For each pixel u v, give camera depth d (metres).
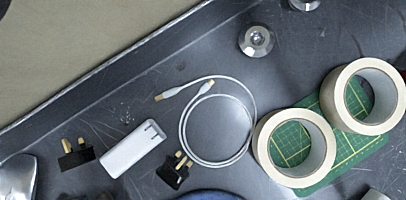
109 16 0.211
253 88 0.377
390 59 0.375
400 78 0.323
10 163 0.364
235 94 0.377
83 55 0.246
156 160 0.376
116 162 0.338
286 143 0.371
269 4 0.381
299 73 0.377
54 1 0.158
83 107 0.369
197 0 0.281
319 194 0.370
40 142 0.379
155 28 0.285
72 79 0.281
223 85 0.378
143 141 0.338
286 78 0.377
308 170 0.332
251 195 0.372
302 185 0.321
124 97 0.380
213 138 0.375
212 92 0.378
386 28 0.377
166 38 0.307
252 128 0.370
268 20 0.380
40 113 0.291
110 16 0.212
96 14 0.198
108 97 0.380
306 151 0.370
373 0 0.379
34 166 0.364
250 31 0.347
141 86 0.380
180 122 0.373
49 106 0.288
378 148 0.368
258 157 0.325
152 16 0.256
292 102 0.376
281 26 0.380
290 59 0.378
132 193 0.375
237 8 0.357
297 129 0.371
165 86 0.379
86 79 0.282
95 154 0.377
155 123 0.369
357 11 0.379
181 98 0.378
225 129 0.376
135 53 0.295
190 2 0.276
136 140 0.338
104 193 0.357
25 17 0.156
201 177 0.374
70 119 0.380
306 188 0.368
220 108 0.377
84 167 0.377
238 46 0.380
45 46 0.195
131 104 0.379
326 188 0.370
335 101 0.324
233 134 0.375
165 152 0.376
